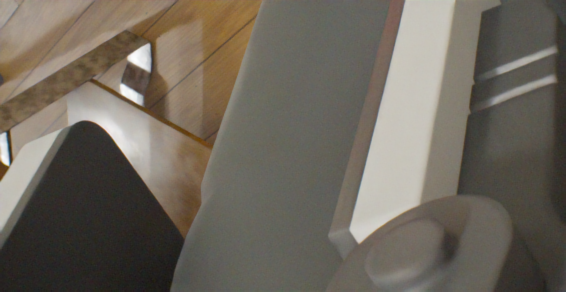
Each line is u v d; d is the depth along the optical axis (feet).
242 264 0.379
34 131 8.798
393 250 0.233
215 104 7.347
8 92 8.805
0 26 8.507
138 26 7.506
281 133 0.422
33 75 8.494
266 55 0.456
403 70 0.312
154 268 0.418
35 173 0.390
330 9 0.466
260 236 0.386
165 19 7.312
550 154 0.270
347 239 0.266
